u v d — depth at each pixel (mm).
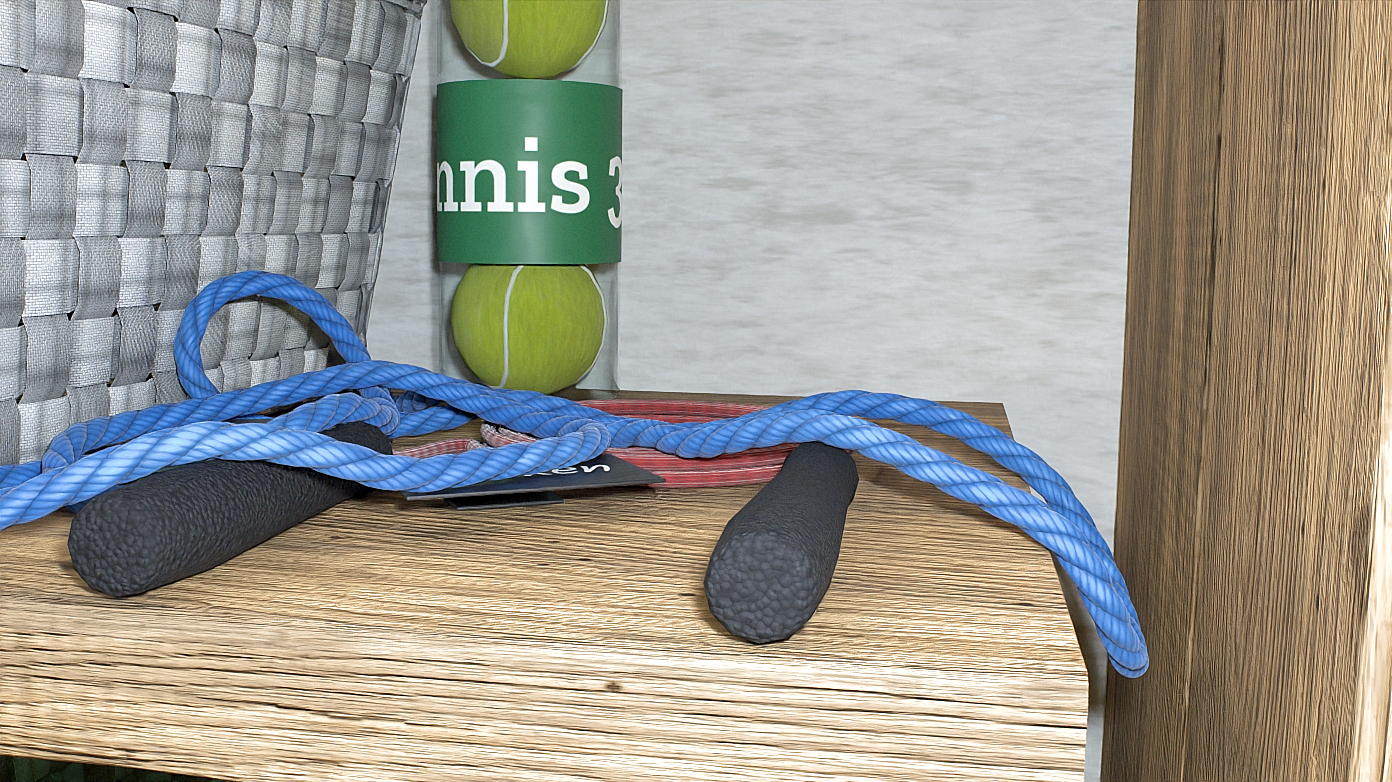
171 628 267
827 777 246
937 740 241
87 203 400
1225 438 370
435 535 337
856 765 245
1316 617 274
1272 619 310
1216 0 398
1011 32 593
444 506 371
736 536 248
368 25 552
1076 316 602
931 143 604
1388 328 237
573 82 526
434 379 444
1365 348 248
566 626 263
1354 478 252
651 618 269
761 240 623
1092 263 598
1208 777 374
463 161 531
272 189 508
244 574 297
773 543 245
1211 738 372
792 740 246
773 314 626
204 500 288
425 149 646
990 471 433
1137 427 537
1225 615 361
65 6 376
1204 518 395
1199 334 413
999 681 239
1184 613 421
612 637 257
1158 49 509
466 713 257
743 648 251
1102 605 325
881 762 244
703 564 312
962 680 240
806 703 245
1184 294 441
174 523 275
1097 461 607
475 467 341
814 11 607
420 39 640
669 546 329
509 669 254
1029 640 257
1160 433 480
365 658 259
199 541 283
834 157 613
